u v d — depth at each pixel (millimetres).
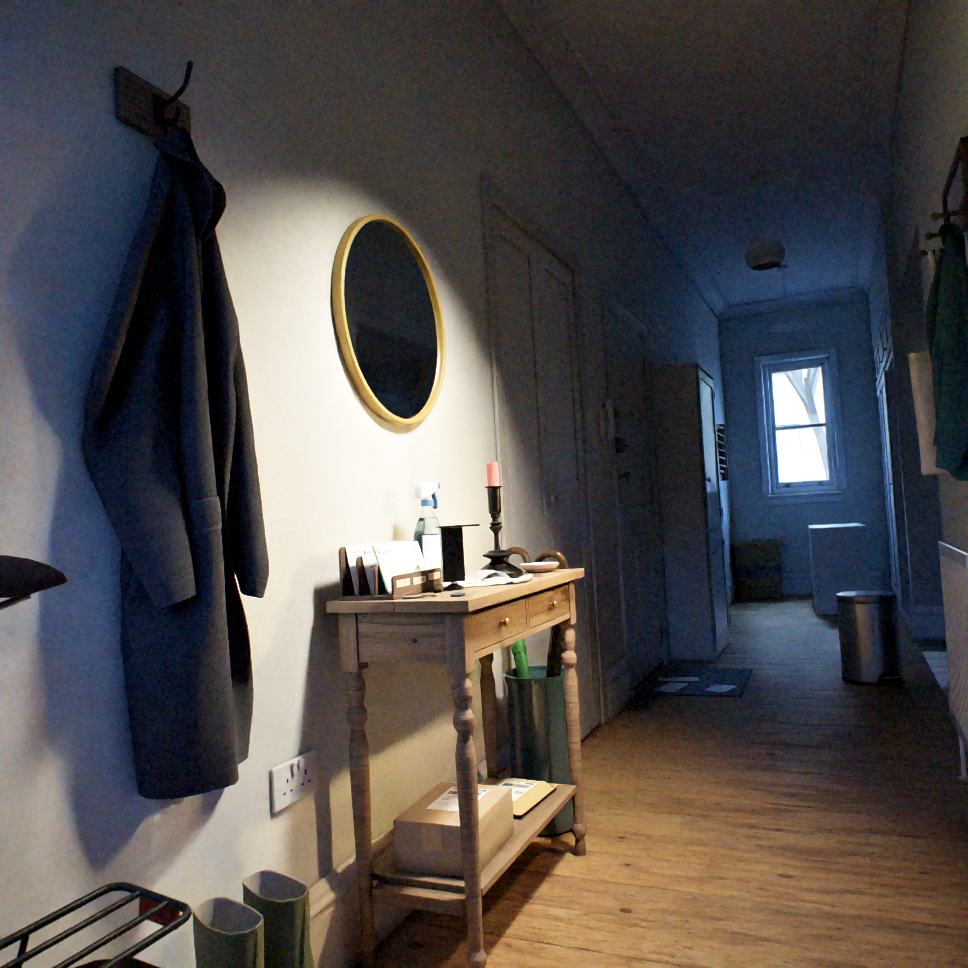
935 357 2273
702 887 2052
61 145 1257
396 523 2119
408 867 1776
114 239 1338
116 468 1242
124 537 1228
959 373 2195
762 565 8061
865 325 8067
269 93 1749
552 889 2089
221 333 1394
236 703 1465
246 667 1476
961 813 2430
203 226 1384
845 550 6688
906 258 4113
